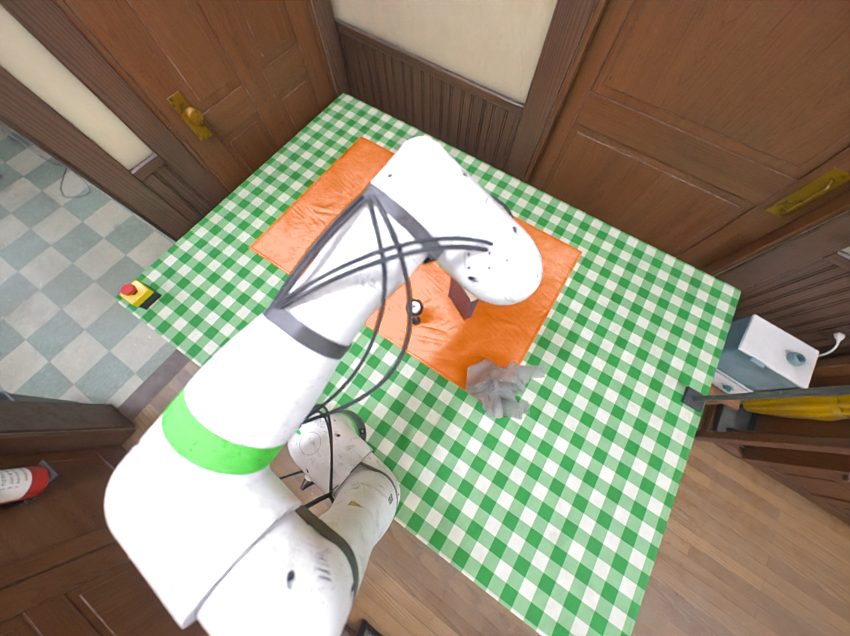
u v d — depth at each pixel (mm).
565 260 1107
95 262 1854
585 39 850
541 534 816
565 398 939
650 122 967
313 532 324
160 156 997
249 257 1092
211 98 1051
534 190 1216
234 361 282
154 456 271
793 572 1372
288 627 249
